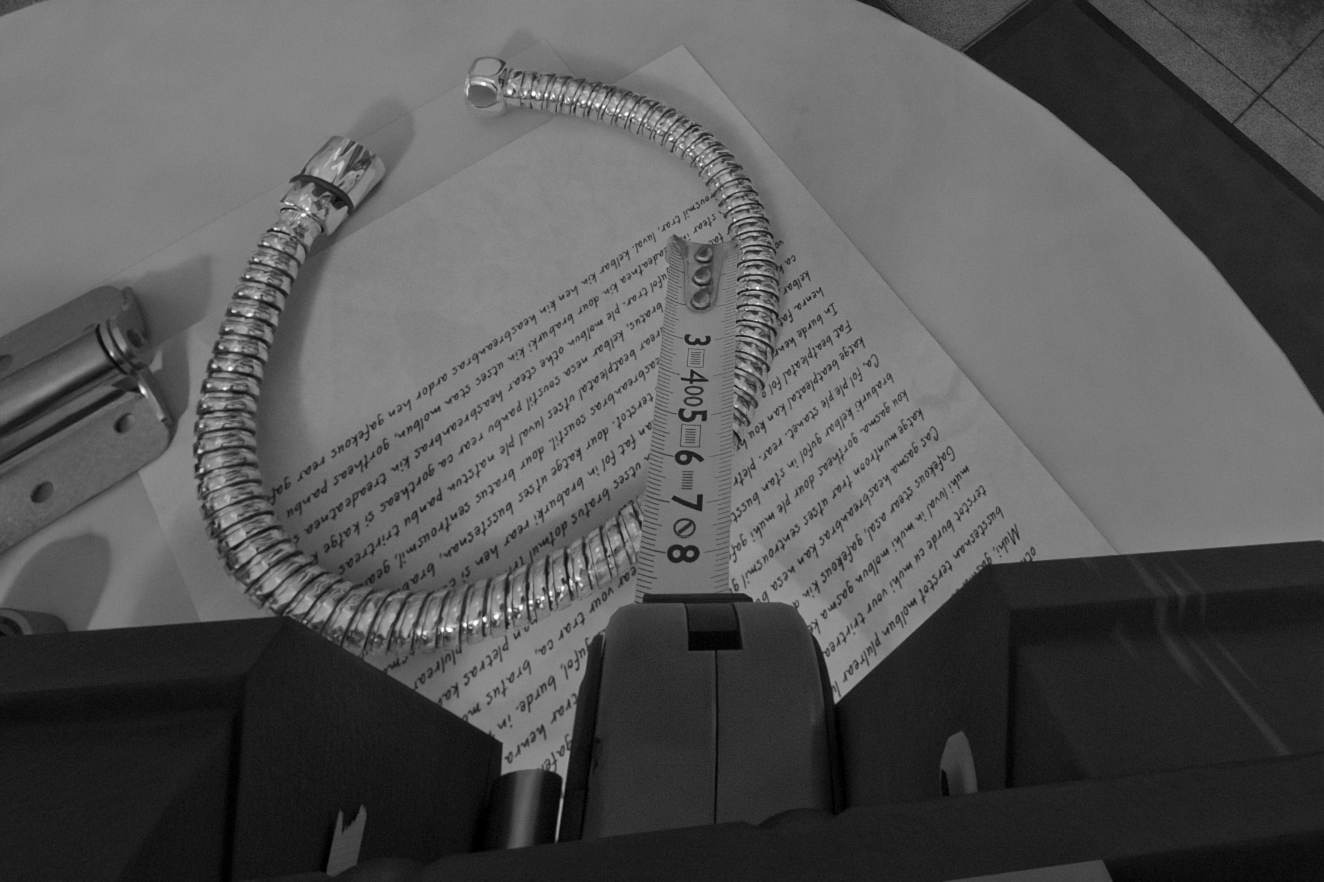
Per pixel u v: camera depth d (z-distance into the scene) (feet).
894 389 1.027
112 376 0.874
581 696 0.390
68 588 0.822
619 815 0.326
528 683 0.828
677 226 1.103
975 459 0.996
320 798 0.193
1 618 0.764
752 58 1.265
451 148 1.123
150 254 0.999
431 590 0.834
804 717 0.366
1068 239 1.172
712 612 0.421
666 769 0.340
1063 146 1.254
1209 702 0.168
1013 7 4.536
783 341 1.041
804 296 1.075
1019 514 0.970
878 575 0.918
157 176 1.050
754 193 1.103
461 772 0.315
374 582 0.855
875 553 0.929
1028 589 0.190
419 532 0.883
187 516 0.864
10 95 1.081
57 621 0.799
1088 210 1.201
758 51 1.273
